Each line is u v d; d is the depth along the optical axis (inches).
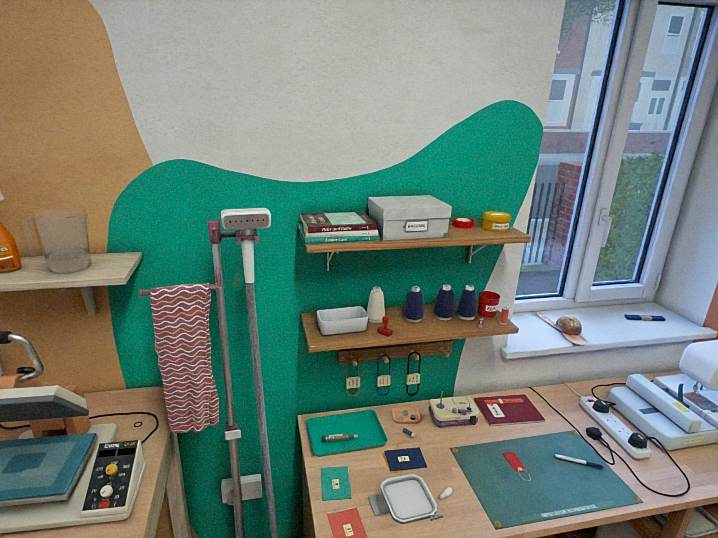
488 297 60.44
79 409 43.48
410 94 52.05
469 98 53.63
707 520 61.13
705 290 74.73
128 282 53.06
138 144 48.06
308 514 59.97
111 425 52.55
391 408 65.59
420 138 54.13
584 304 81.43
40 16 42.47
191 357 48.12
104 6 43.20
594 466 55.70
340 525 47.50
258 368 50.78
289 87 49.12
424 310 60.52
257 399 52.00
